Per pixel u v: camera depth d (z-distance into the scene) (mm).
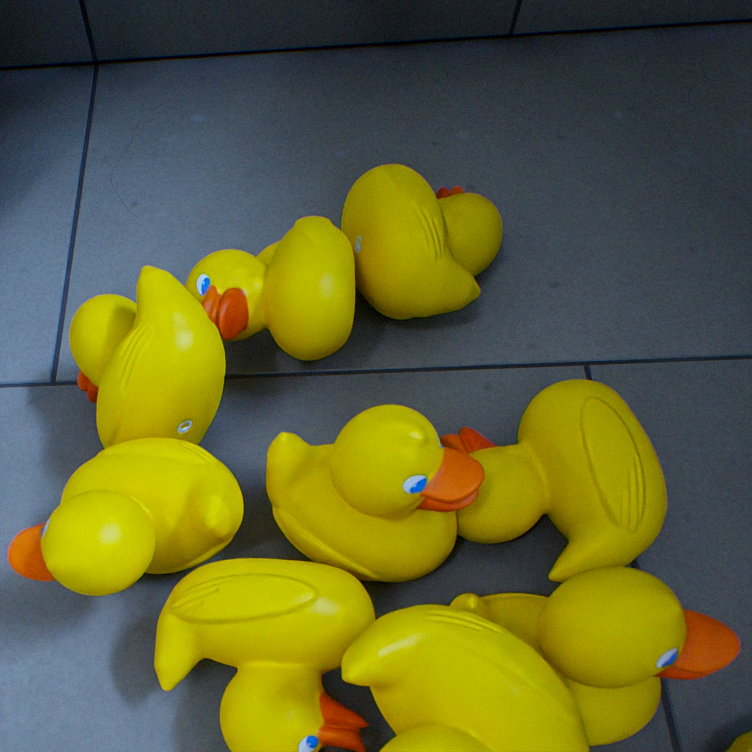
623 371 354
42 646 315
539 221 399
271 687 252
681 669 220
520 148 423
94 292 398
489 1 444
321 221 317
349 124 441
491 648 208
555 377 356
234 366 371
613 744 283
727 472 328
